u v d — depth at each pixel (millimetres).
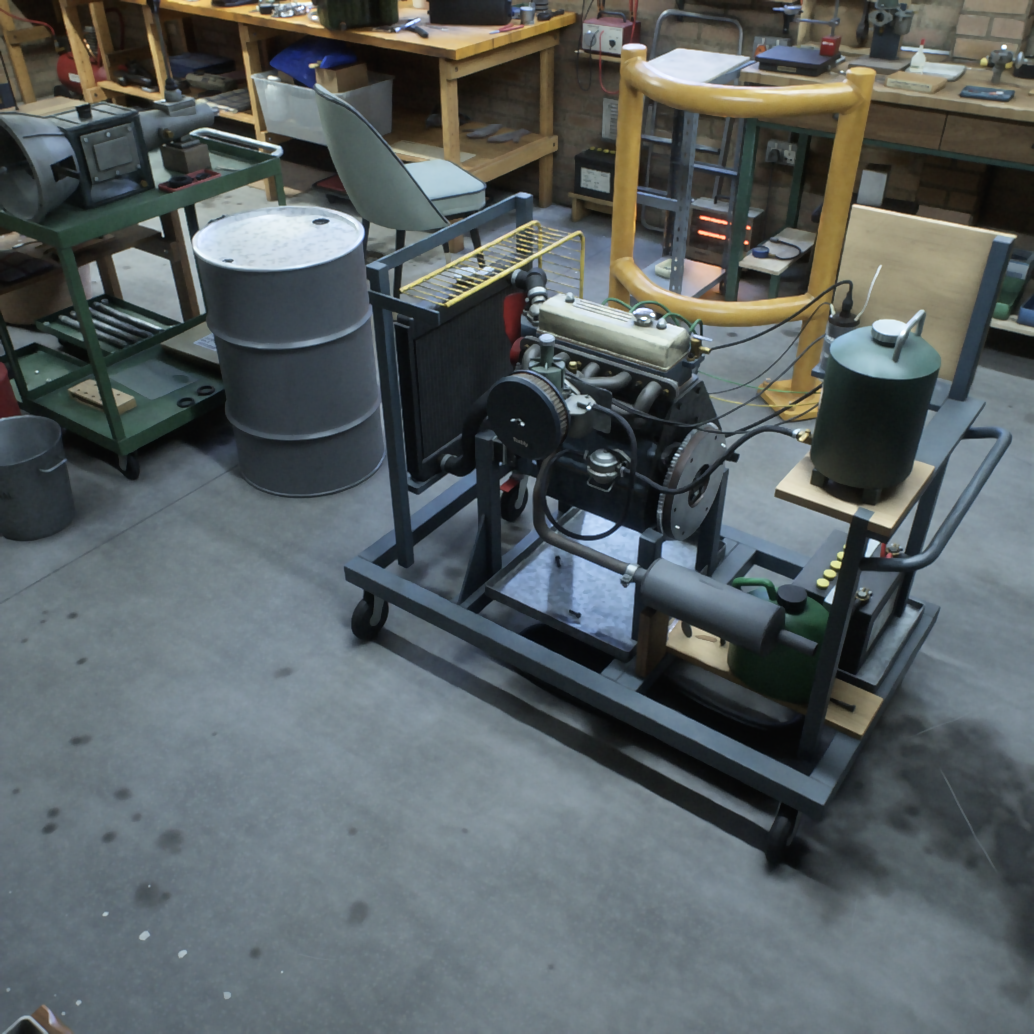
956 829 2132
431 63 5238
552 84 4835
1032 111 3204
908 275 1975
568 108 4896
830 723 2083
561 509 2693
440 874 2050
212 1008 1837
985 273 1860
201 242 2867
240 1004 1842
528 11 4377
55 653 2571
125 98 6170
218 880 2044
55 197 2760
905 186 4163
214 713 2403
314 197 5282
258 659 2547
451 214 3966
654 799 2195
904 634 2293
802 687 2082
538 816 2161
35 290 3959
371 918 1974
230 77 5761
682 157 3623
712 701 2373
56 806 2194
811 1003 1837
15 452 3013
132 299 4278
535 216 5047
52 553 2898
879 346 1588
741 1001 1840
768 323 3293
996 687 2457
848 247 2017
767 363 3791
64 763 2288
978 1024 1808
